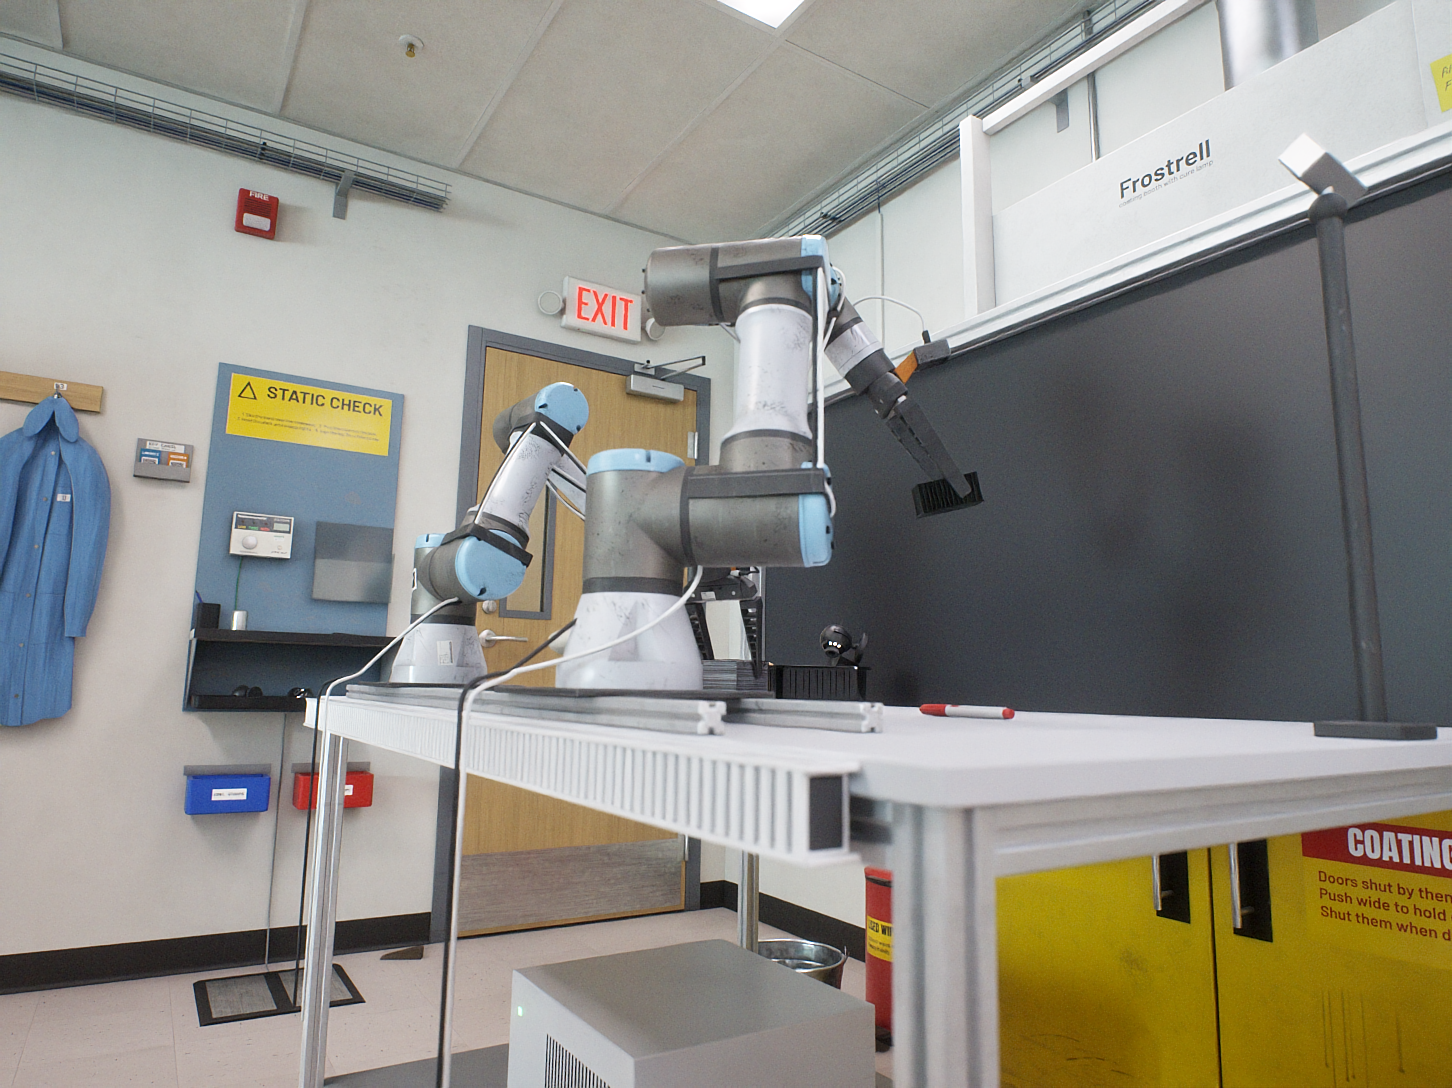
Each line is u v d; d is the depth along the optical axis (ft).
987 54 8.960
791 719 2.285
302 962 9.202
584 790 1.932
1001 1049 5.503
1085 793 1.389
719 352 13.024
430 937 9.992
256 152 9.914
